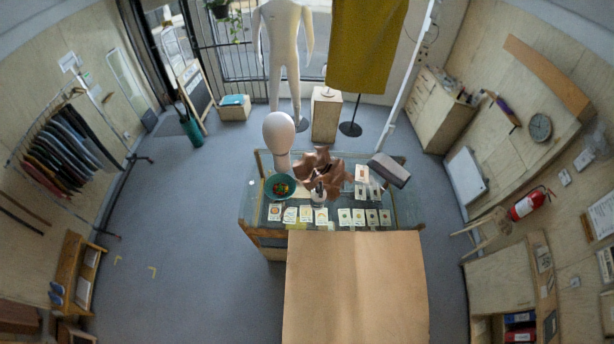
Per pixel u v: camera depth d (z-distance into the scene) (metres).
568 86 0.342
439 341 1.146
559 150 0.600
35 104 0.609
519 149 1.036
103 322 1.070
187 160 2.221
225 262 1.592
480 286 1.158
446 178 2.129
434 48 1.914
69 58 0.758
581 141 0.357
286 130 0.723
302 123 2.570
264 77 2.428
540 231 0.773
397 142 2.436
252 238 1.016
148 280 1.424
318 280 0.702
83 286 1.120
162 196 1.935
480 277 1.189
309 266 0.733
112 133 1.849
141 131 2.439
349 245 0.779
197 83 2.083
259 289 1.480
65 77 0.897
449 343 1.114
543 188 0.815
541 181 0.839
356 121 2.636
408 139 2.482
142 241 1.632
